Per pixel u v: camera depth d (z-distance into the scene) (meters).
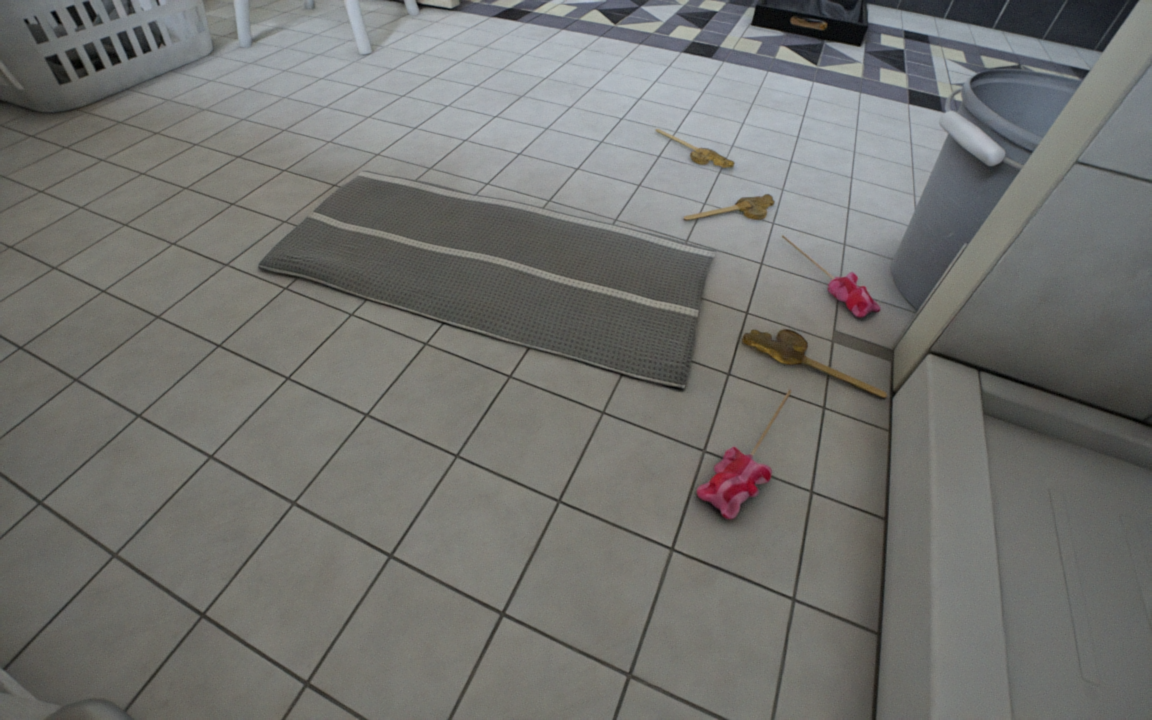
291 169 0.808
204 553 0.414
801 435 0.517
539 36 1.254
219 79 1.038
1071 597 0.371
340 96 0.991
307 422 0.503
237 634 0.376
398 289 0.623
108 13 1.062
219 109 0.945
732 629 0.396
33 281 0.621
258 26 1.263
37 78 0.871
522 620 0.395
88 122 0.903
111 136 0.869
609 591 0.412
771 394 0.550
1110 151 0.334
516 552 0.430
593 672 0.373
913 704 0.319
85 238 0.679
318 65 1.095
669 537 0.444
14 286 0.612
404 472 0.473
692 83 1.095
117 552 0.411
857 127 1.000
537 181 0.804
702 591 0.415
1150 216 0.348
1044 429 0.468
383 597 0.401
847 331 0.618
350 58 1.125
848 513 0.463
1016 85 0.585
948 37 1.460
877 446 0.512
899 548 0.416
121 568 0.402
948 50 1.376
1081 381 0.450
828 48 1.311
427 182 0.784
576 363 0.567
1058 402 0.461
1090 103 0.349
